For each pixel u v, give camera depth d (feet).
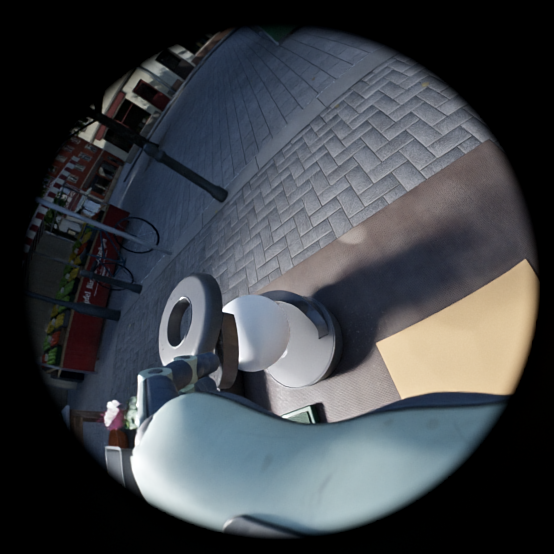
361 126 4.726
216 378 0.642
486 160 0.789
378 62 4.998
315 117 6.008
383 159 4.099
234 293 5.933
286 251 5.095
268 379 1.210
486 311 0.677
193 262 8.219
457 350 0.704
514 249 0.663
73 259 17.603
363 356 0.922
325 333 0.936
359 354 0.936
